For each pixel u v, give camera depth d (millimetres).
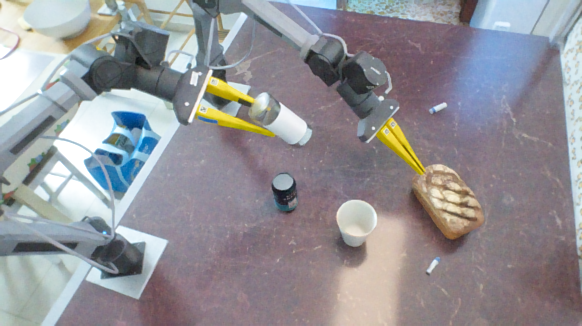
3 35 1538
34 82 1357
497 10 1914
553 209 864
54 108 528
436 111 1044
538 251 813
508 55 1157
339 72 728
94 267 859
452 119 1033
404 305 771
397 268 815
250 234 885
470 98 1071
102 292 834
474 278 791
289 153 1009
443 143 990
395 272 810
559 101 1041
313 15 1344
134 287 825
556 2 1801
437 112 1051
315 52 730
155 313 799
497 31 1222
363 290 794
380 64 714
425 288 787
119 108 2303
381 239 854
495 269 798
